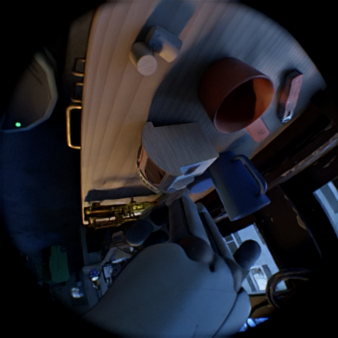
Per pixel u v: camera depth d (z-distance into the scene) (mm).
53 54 597
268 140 420
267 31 161
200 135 242
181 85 196
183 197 80
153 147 200
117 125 215
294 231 439
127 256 983
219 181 367
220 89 163
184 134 232
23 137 971
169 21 131
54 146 1145
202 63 179
